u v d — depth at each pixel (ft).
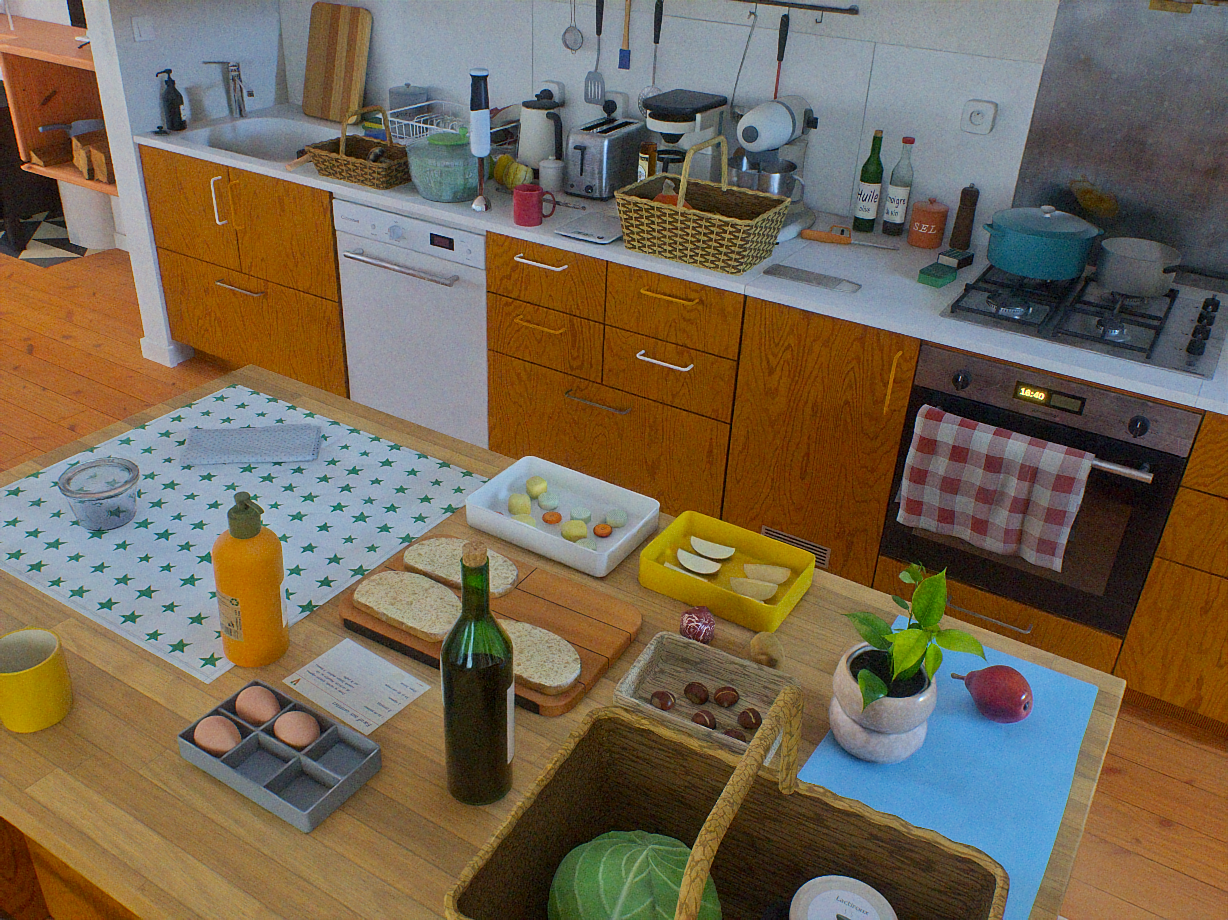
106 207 16.735
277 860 3.557
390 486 5.613
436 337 10.922
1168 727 8.556
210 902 3.408
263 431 5.984
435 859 3.587
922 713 3.885
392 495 5.538
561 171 10.767
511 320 10.263
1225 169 8.680
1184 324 8.341
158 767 3.885
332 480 5.641
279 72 13.564
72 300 15.154
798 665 4.520
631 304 9.452
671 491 10.072
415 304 10.890
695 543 5.139
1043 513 7.935
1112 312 8.500
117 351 13.768
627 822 3.554
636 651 4.554
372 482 5.640
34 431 11.892
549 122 10.993
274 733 4.008
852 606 4.891
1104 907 7.052
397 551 5.109
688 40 10.625
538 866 3.219
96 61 11.868
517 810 3.060
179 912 3.372
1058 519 7.899
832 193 10.479
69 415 12.244
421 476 5.714
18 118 14.704
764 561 5.121
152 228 12.628
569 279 9.700
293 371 12.317
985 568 8.664
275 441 5.916
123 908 5.921
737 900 3.438
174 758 3.925
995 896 2.886
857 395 8.644
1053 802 3.917
